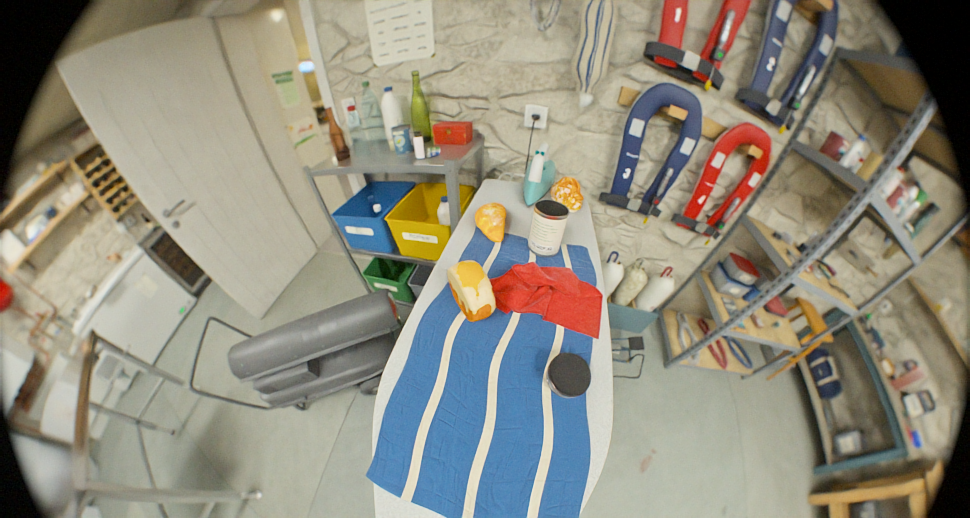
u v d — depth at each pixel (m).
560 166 0.879
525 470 0.245
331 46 0.553
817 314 0.654
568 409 0.294
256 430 0.879
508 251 0.497
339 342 0.858
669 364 1.141
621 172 0.755
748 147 0.439
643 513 0.705
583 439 0.266
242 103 0.740
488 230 0.501
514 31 0.493
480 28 0.500
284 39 0.755
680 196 0.783
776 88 0.267
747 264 0.779
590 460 0.249
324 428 0.960
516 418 0.289
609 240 1.105
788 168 0.430
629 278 1.075
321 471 0.822
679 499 0.709
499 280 0.429
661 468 0.830
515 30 0.489
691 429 0.930
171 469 0.540
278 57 0.805
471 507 0.216
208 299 1.466
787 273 0.450
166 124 0.371
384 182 1.112
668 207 0.847
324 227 1.881
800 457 0.598
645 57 0.421
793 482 0.520
